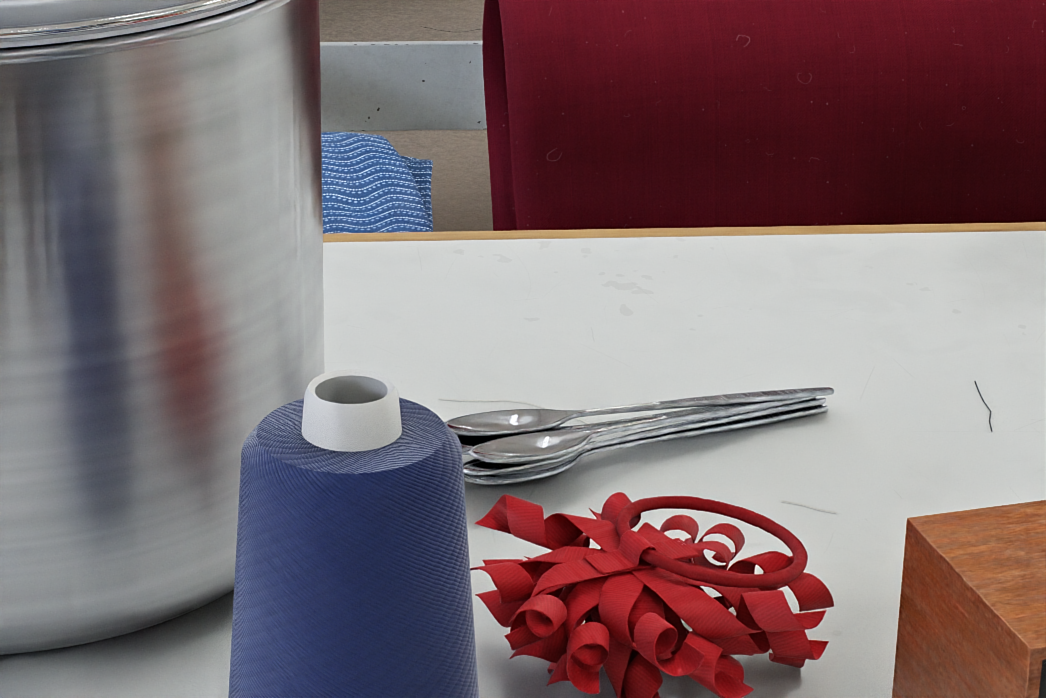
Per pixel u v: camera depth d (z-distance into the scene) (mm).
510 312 957
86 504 705
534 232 1030
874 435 868
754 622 692
